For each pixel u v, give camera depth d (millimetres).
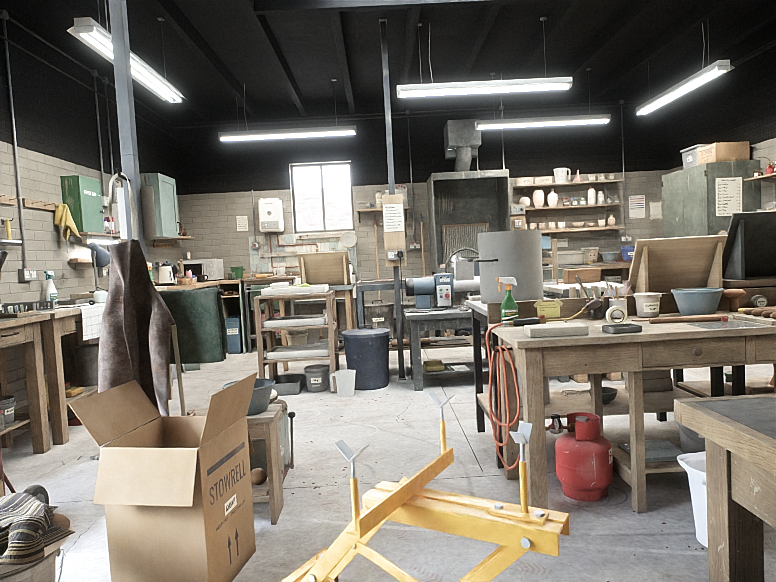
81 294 4705
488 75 6607
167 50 5320
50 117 4564
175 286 5990
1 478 2363
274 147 7406
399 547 2156
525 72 6078
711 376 2910
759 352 2279
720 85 6320
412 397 4408
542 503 2288
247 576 2012
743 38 5832
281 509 2523
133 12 4496
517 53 5916
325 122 7404
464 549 2116
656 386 3267
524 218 6841
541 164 7498
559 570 1945
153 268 6476
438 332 7588
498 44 5627
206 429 1818
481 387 3452
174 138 7371
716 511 1113
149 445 2127
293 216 7569
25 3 4251
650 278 2935
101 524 2488
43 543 1558
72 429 4023
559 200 7529
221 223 7444
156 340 2225
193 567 1835
